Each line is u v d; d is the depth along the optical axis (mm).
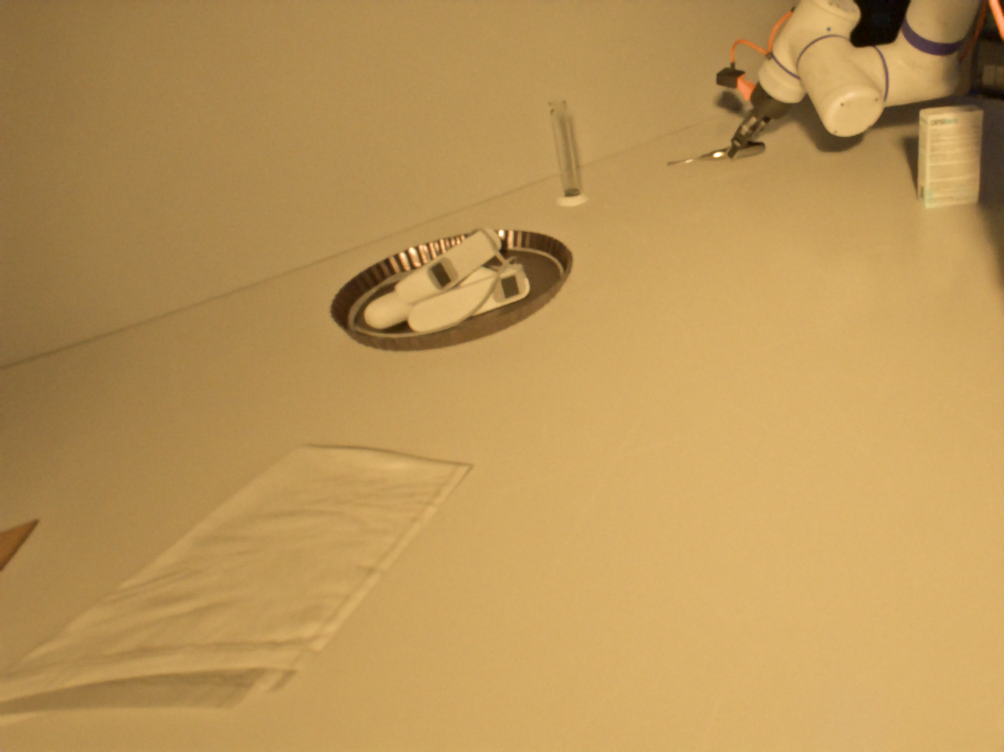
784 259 987
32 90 838
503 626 507
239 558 579
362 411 732
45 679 533
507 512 599
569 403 724
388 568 556
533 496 613
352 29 1038
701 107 1631
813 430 669
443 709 464
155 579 577
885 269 948
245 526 606
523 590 531
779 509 586
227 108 944
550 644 493
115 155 882
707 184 1270
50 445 740
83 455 720
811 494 599
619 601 518
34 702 524
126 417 761
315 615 526
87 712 513
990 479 606
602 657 482
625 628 499
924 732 434
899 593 513
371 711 470
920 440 651
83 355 875
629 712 451
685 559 547
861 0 5569
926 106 1674
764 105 1282
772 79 1245
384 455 657
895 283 912
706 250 1025
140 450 713
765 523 574
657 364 776
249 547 587
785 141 1480
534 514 595
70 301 887
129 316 920
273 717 480
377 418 720
